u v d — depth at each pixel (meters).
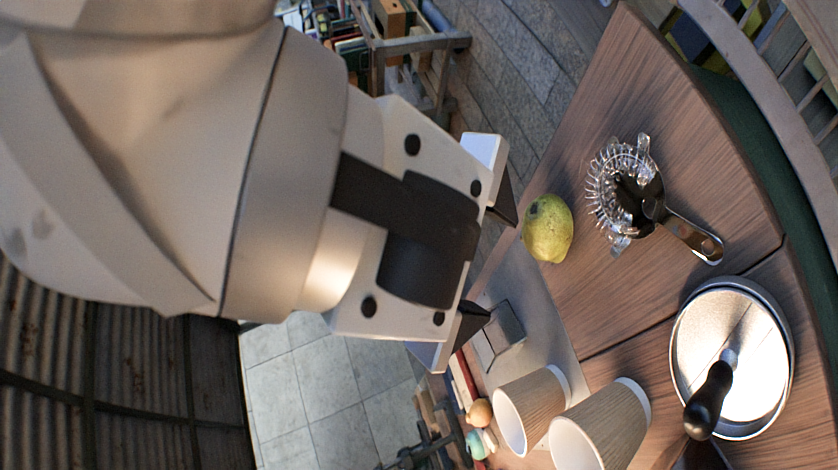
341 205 0.068
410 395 3.998
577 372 0.396
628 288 0.279
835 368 0.119
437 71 1.872
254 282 0.059
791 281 0.108
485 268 0.618
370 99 0.084
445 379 1.145
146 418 1.084
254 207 0.051
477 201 0.119
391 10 1.844
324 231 0.068
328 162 0.060
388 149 0.086
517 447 0.430
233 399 2.329
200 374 1.860
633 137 0.228
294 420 3.601
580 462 0.308
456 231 0.091
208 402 1.876
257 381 3.681
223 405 2.119
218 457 1.791
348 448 3.604
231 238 0.053
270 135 0.050
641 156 0.225
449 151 0.102
